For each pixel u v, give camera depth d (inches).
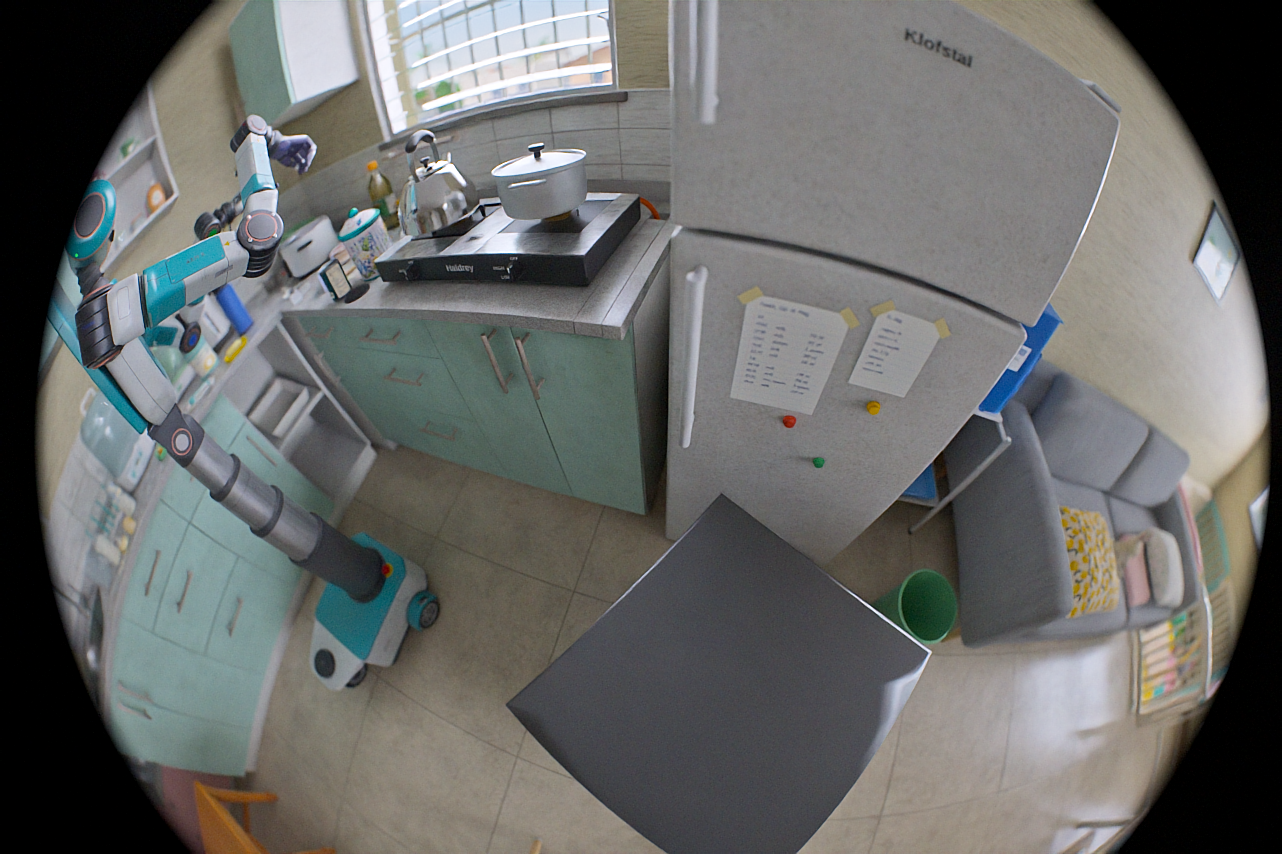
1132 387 25.53
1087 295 23.06
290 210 38.98
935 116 8.54
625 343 26.32
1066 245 9.08
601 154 33.68
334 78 20.59
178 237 18.10
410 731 33.66
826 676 17.94
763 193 14.37
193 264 8.70
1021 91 5.30
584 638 19.96
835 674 17.94
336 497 49.58
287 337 35.34
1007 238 10.87
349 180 38.52
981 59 5.33
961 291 14.17
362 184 39.24
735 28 8.53
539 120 31.03
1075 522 25.82
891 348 18.48
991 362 16.26
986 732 28.90
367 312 27.90
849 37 7.40
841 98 9.72
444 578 47.21
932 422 21.47
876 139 10.55
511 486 56.13
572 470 44.22
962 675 35.32
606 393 31.29
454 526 52.05
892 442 24.20
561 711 17.36
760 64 9.61
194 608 19.85
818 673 18.11
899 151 10.53
